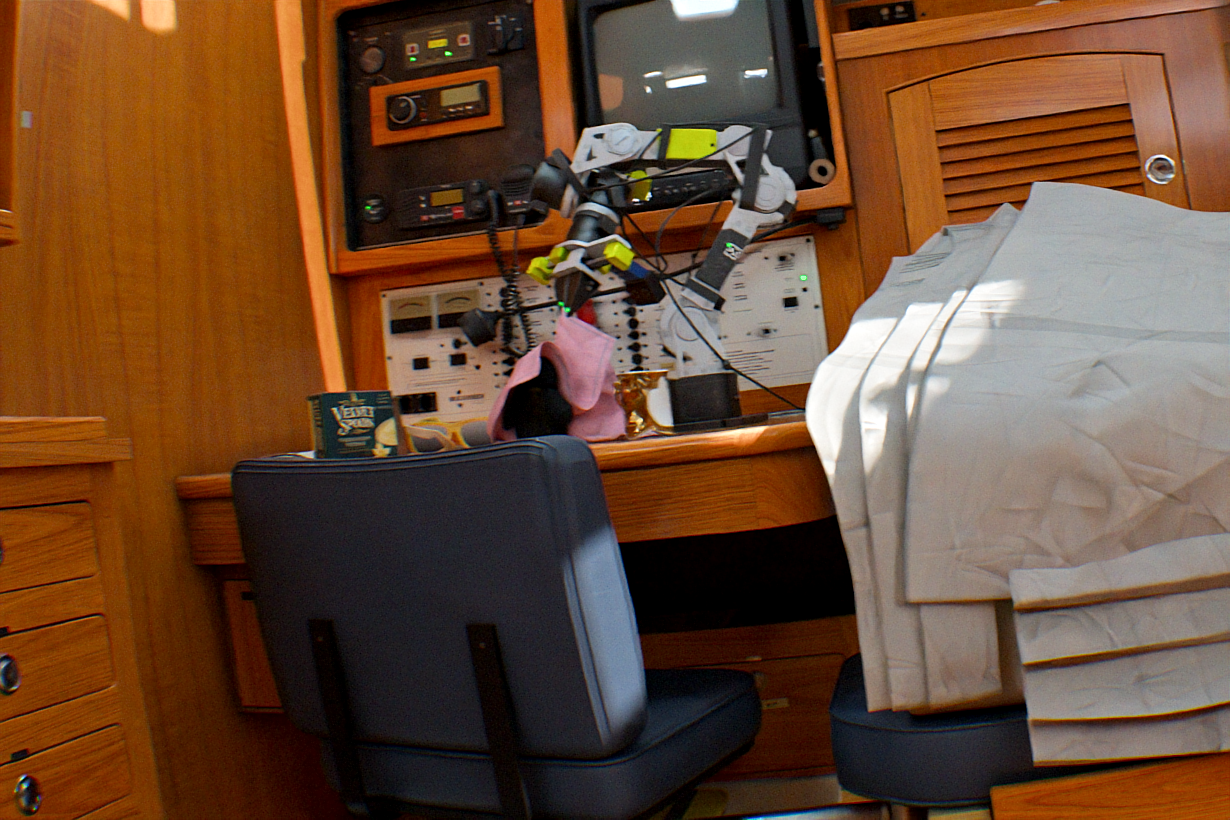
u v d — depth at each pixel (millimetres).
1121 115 1861
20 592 823
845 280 1862
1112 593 1062
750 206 1594
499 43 1948
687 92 1905
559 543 1092
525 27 1981
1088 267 1351
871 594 1125
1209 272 1314
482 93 1937
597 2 1943
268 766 1399
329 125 1925
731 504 1301
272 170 1734
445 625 1134
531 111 1955
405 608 1152
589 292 1534
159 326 1376
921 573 1097
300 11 1891
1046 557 1080
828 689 1684
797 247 1875
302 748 1495
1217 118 1841
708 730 1266
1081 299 1267
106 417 1234
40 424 873
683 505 1306
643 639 1723
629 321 1879
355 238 1947
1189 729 1061
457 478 1129
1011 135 1871
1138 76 1865
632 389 1388
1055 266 1361
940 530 1097
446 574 1133
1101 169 1849
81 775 833
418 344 1910
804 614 1833
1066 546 1077
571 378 1483
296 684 1217
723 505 1302
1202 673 1056
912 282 1468
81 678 871
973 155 1873
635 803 1111
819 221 1830
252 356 1593
